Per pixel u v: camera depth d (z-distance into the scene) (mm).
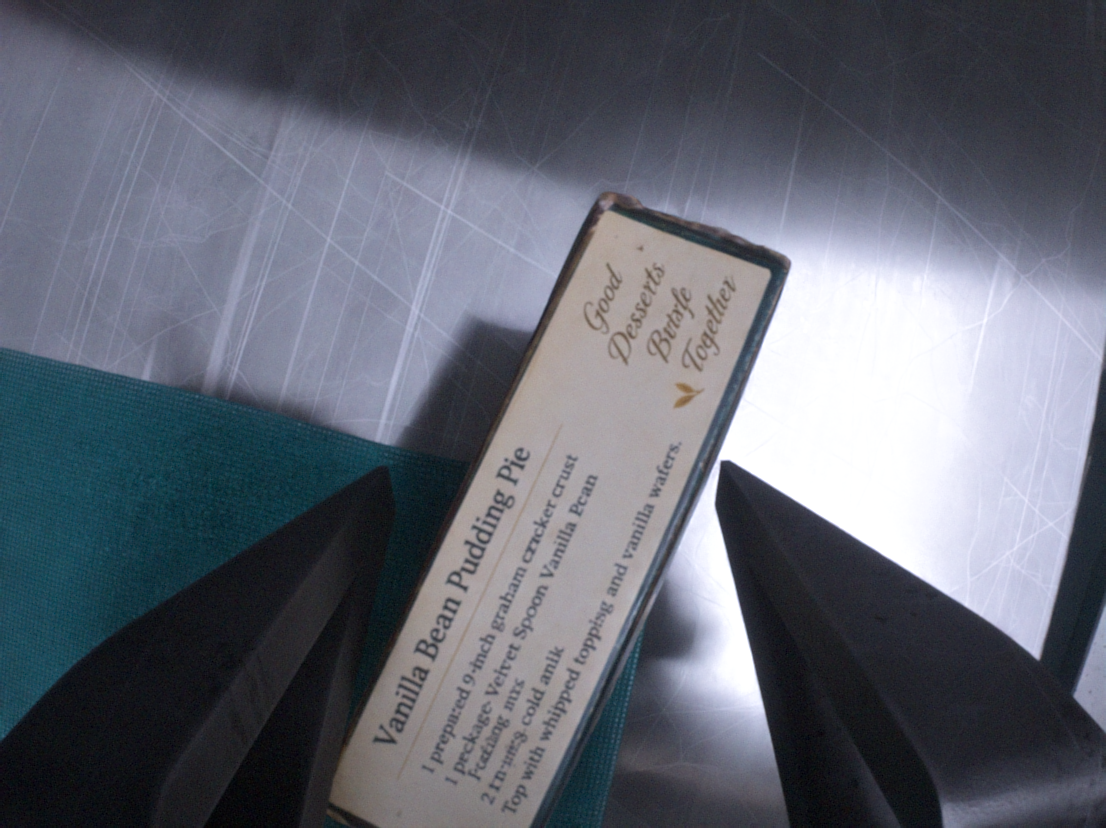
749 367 128
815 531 108
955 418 216
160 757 68
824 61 224
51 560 218
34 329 224
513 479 127
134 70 229
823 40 225
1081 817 62
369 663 214
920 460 215
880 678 78
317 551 106
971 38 224
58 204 227
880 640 84
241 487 217
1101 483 350
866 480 215
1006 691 73
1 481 219
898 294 219
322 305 222
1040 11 224
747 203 221
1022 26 224
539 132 224
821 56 224
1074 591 343
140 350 222
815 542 105
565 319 133
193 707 75
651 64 225
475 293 221
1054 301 218
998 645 80
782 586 105
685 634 214
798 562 101
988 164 221
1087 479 363
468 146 224
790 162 222
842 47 224
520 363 131
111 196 226
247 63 228
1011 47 223
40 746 67
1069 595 346
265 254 224
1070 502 213
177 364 222
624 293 133
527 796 114
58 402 221
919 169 221
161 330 223
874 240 220
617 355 131
